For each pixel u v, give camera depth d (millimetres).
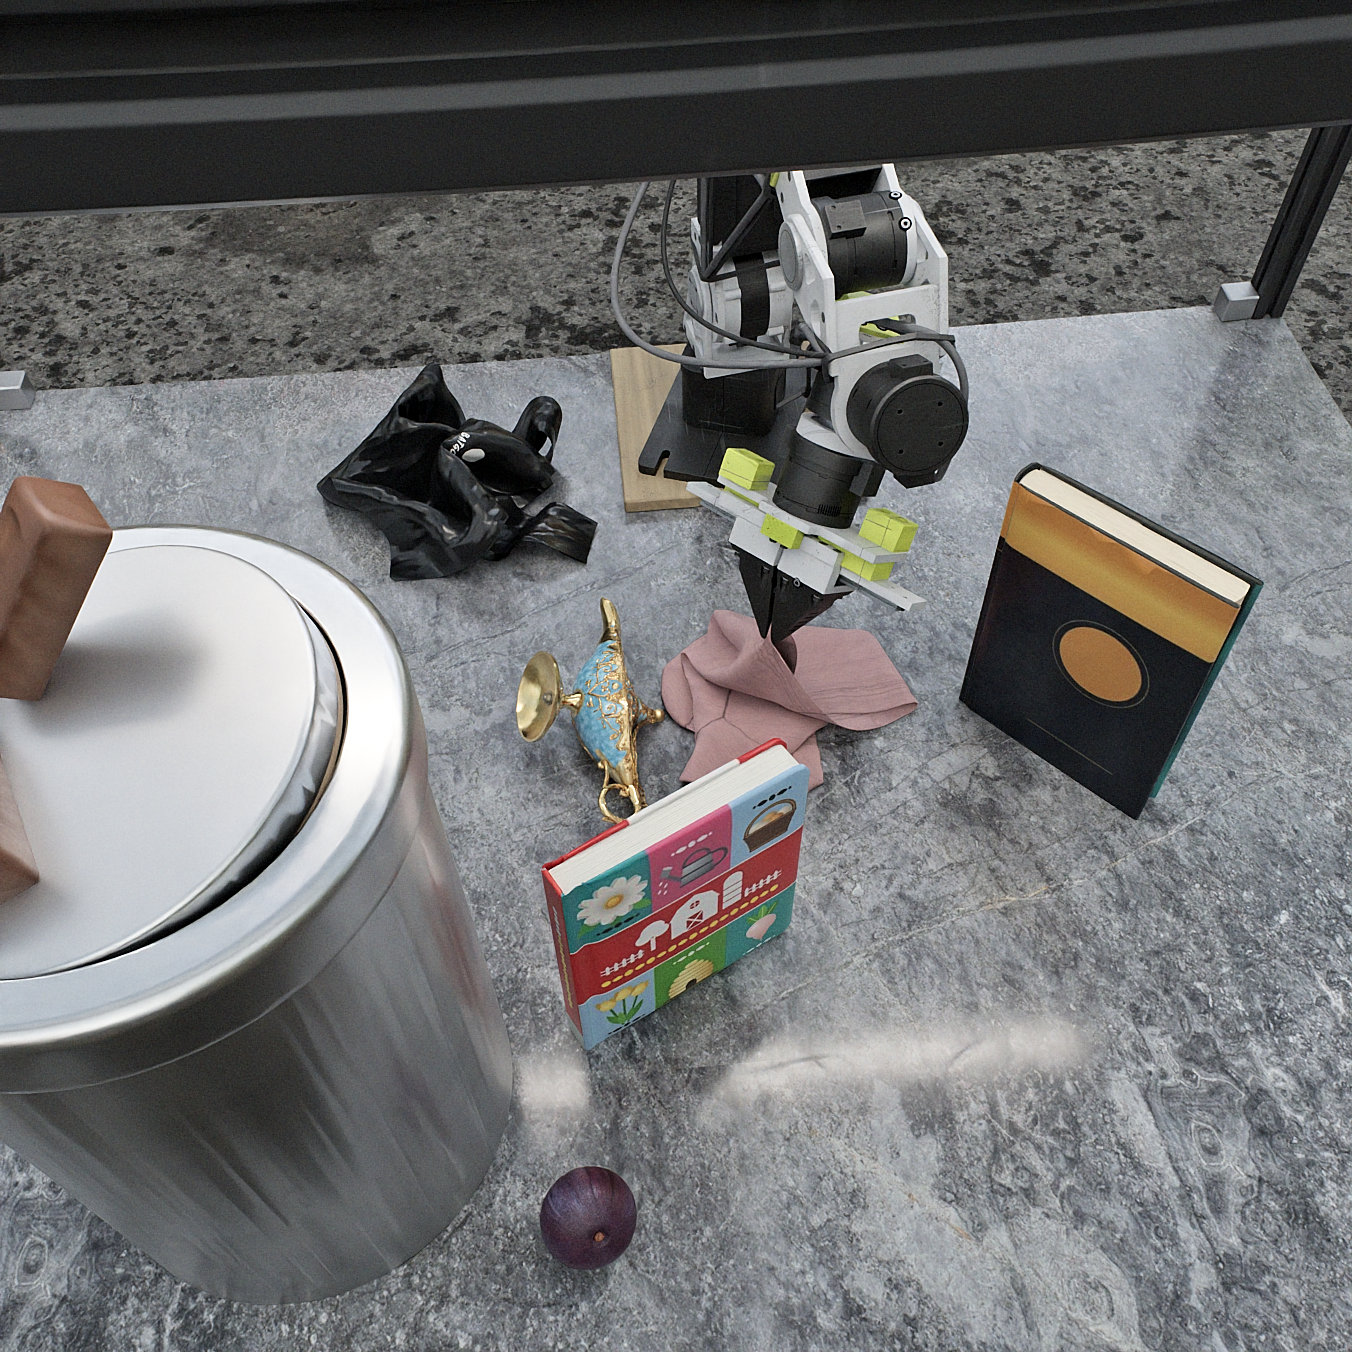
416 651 1066
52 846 498
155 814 495
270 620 536
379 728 527
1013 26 131
